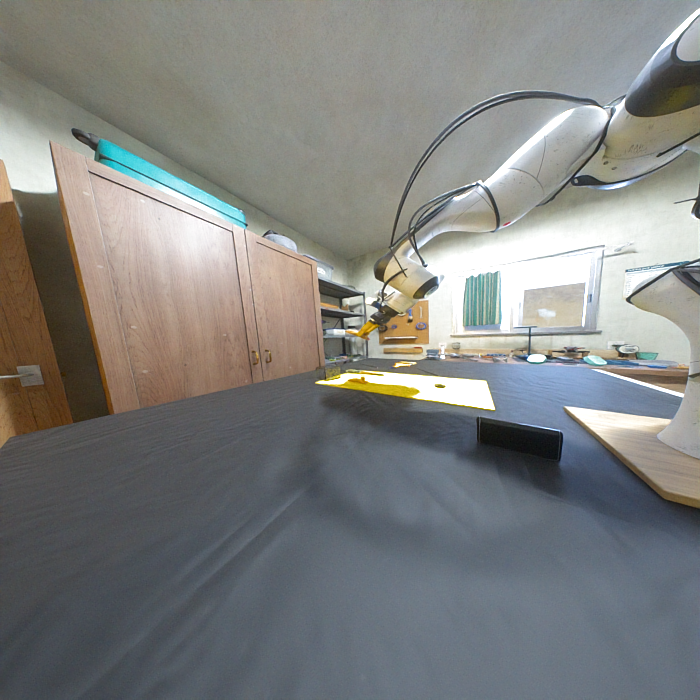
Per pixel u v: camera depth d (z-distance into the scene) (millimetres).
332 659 104
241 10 603
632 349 1239
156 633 115
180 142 994
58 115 792
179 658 106
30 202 745
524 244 1560
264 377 1029
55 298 793
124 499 216
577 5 612
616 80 799
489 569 142
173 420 432
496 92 827
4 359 626
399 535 168
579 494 204
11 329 635
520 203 309
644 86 196
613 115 243
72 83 759
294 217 1632
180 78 754
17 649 111
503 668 100
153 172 720
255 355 985
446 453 282
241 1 587
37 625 120
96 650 109
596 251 1369
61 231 802
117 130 921
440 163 1160
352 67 737
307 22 629
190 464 274
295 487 226
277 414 449
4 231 622
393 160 1131
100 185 576
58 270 798
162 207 690
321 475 244
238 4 592
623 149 247
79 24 620
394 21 633
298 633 114
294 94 813
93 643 112
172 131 942
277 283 1095
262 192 1346
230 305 887
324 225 1760
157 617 122
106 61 703
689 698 90
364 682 97
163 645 111
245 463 273
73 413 834
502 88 814
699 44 168
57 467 276
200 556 156
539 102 867
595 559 146
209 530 177
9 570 150
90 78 746
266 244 1025
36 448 330
